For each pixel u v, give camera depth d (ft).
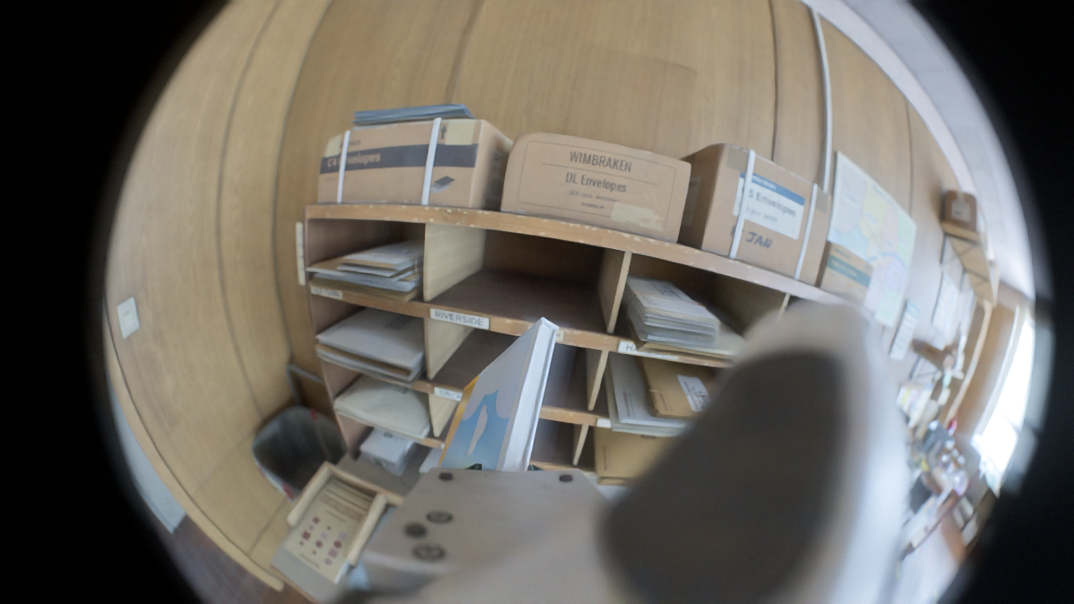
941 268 1.709
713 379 1.699
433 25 1.376
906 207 1.584
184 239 0.736
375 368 1.361
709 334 1.180
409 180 1.110
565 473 0.401
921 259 1.760
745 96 1.551
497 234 2.029
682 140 1.758
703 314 1.217
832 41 1.019
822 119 1.487
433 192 1.126
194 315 1.007
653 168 1.091
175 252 0.642
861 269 1.221
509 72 1.608
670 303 1.289
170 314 0.657
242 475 1.431
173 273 0.657
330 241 1.385
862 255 1.877
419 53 1.491
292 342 2.563
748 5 1.111
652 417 1.359
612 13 1.360
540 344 0.847
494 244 2.056
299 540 0.851
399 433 1.549
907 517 0.920
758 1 1.052
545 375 0.787
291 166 1.794
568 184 1.138
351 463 1.785
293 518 0.935
